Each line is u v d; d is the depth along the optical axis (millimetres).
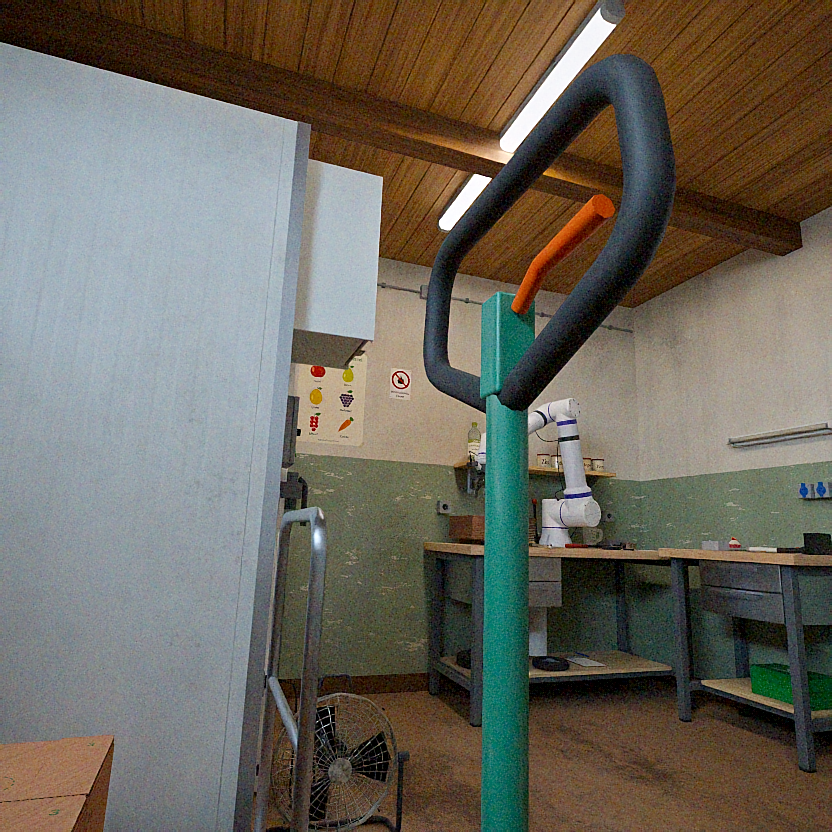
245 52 2183
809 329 3063
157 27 2087
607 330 4310
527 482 434
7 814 476
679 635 3031
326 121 2324
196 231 1659
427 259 3774
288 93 2241
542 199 3058
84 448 1460
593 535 3942
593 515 3234
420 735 2605
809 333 3061
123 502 1469
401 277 3794
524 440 438
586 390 4143
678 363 3930
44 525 1401
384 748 1745
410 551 3478
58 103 1591
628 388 4278
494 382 441
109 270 1558
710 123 2459
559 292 4201
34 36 1966
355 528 3388
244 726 1468
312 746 917
